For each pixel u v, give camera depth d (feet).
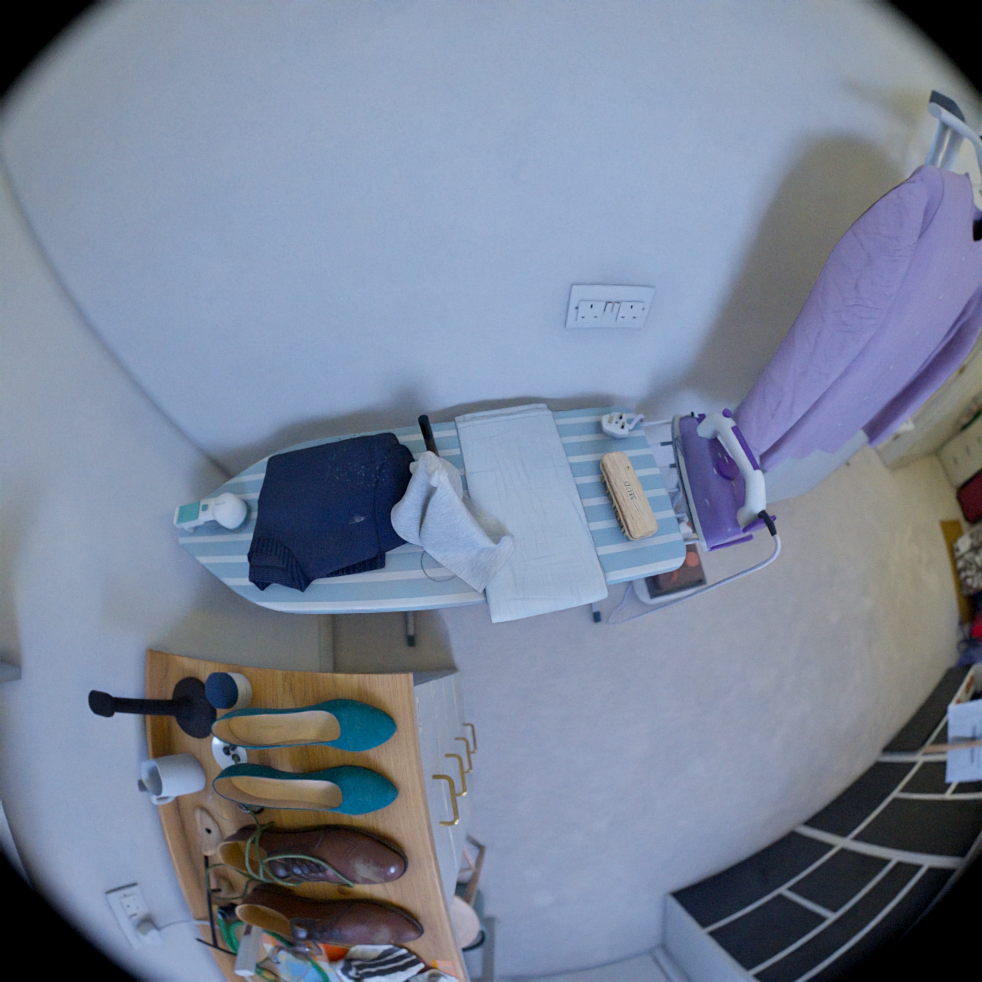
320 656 3.661
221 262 1.119
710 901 1.460
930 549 3.955
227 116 0.577
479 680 3.830
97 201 0.540
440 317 1.674
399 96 0.727
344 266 1.329
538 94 0.766
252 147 0.736
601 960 1.312
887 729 2.394
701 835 2.431
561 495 1.823
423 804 1.147
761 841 2.106
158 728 1.085
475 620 4.214
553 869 2.439
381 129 0.832
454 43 0.563
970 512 3.795
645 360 2.083
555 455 1.948
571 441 2.031
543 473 1.896
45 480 0.789
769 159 0.850
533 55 0.619
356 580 1.639
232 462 2.444
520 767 3.252
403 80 0.671
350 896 0.791
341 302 1.492
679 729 3.335
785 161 0.829
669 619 4.101
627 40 0.521
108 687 0.906
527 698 3.703
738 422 1.620
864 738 2.500
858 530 4.470
